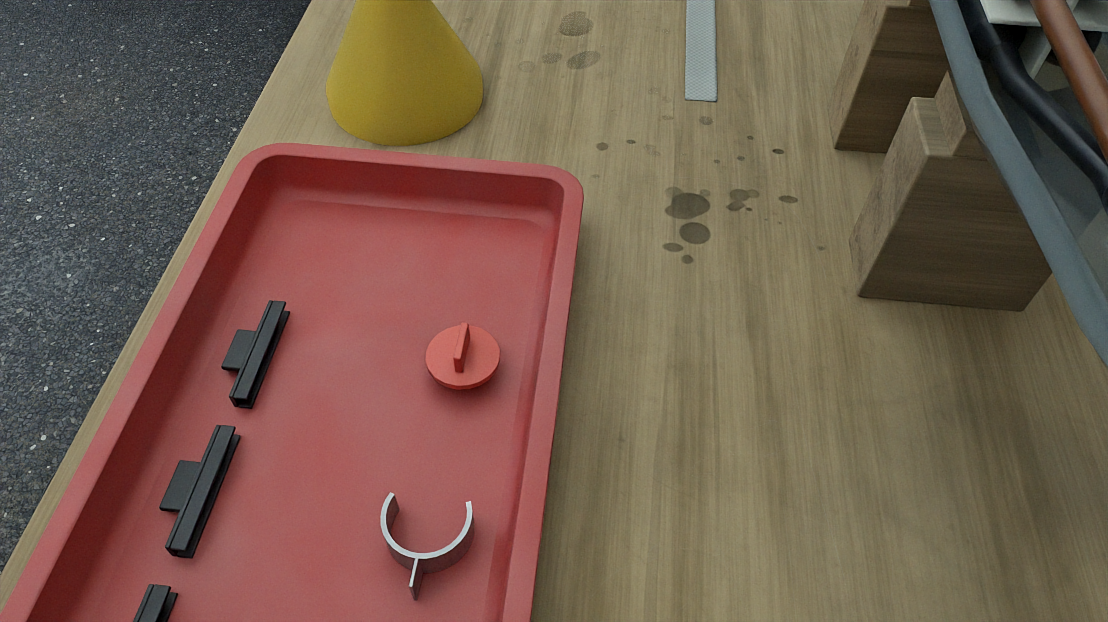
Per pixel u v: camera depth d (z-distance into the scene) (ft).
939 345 1.399
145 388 1.215
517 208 1.558
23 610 1.004
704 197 1.618
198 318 1.344
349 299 1.427
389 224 1.541
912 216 1.295
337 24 1.975
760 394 1.332
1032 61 1.197
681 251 1.527
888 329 1.419
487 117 1.764
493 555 1.143
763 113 1.786
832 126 1.735
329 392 1.307
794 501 1.215
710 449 1.268
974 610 1.119
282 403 1.293
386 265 1.477
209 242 1.391
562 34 1.962
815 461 1.257
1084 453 1.273
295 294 1.432
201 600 1.099
